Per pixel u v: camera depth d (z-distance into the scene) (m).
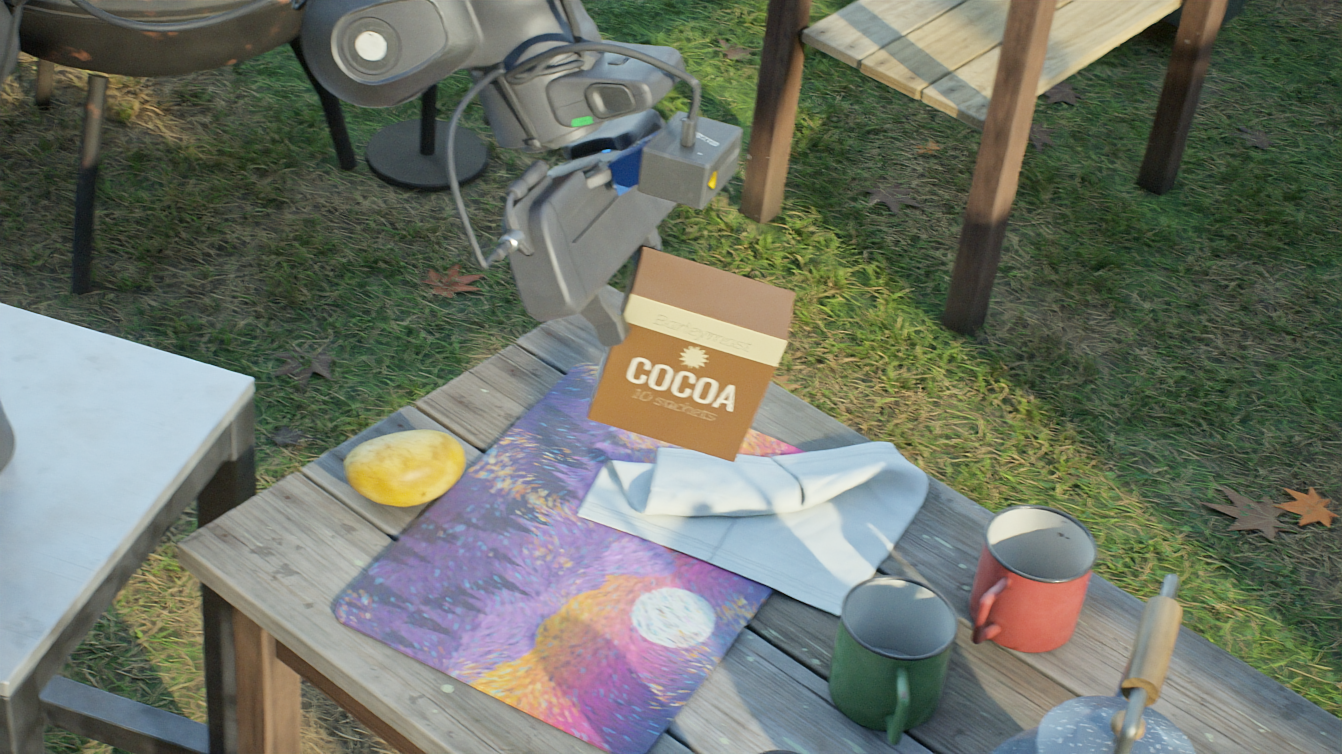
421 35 1.393
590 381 1.985
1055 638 1.766
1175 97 3.279
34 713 1.658
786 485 1.867
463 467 1.835
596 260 1.448
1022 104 2.821
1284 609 2.668
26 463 1.784
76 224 2.891
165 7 2.649
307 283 2.990
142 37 2.702
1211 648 1.796
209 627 2.041
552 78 1.416
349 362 2.862
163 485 1.779
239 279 2.979
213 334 2.879
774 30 3.034
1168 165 3.339
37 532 1.723
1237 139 3.516
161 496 1.776
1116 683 1.754
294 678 1.878
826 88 3.520
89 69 2.763
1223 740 1.717
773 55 3.054
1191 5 3.194
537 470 1.884
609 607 1.763
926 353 3.005
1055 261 3.193
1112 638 1.794
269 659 1.835
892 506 1.891
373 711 1.686
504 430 1.926
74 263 2.913
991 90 2.834
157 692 2.399
